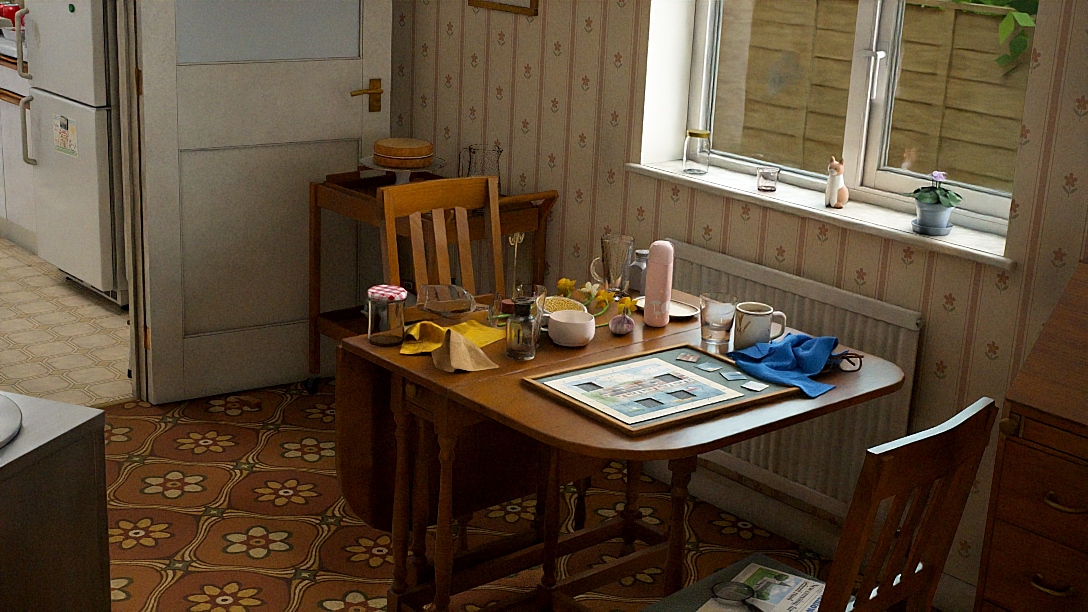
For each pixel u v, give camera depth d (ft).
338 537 13.121
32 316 18.702
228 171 15.683
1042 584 9.938
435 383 9.919
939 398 12.083
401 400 10.659
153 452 14.744
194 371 16.041
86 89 18.169
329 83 16.005
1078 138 10.818
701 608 8.951
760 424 9.456
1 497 6.462
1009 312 11.472
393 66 16.983
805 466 13.034
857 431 12.522
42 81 19.105
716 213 13.601
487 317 11.186
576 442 9.023
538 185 15.408
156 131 15.100
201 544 12.868
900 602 12.441
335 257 16.653
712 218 13.648
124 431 15.229
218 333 16.087
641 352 10.575
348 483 11.095
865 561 12.868
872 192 12.989
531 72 15.213
